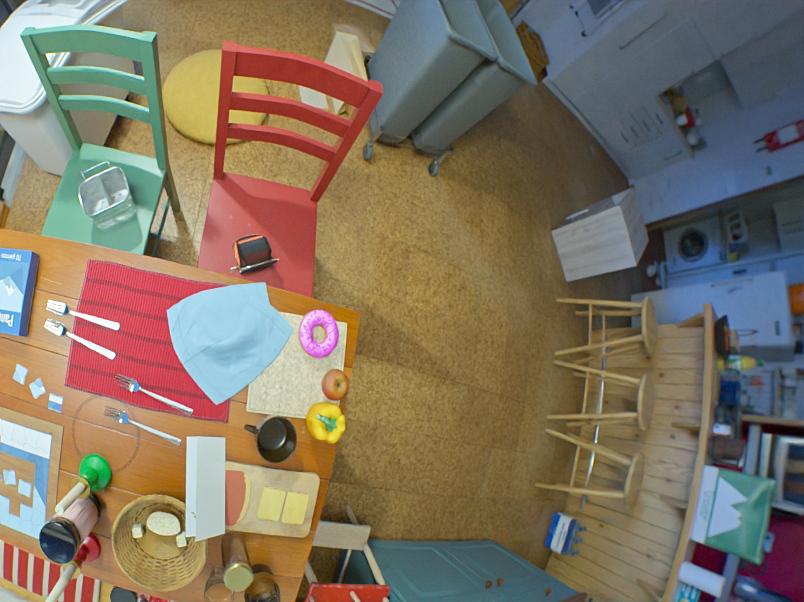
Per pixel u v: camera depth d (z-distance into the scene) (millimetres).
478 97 931
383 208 1552
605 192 1583
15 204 1551
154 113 832
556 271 1548
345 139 774
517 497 1496
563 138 1593
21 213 1549
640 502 803
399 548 1343
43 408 771
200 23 1591
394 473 1506
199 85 1428
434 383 1522
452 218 1553
